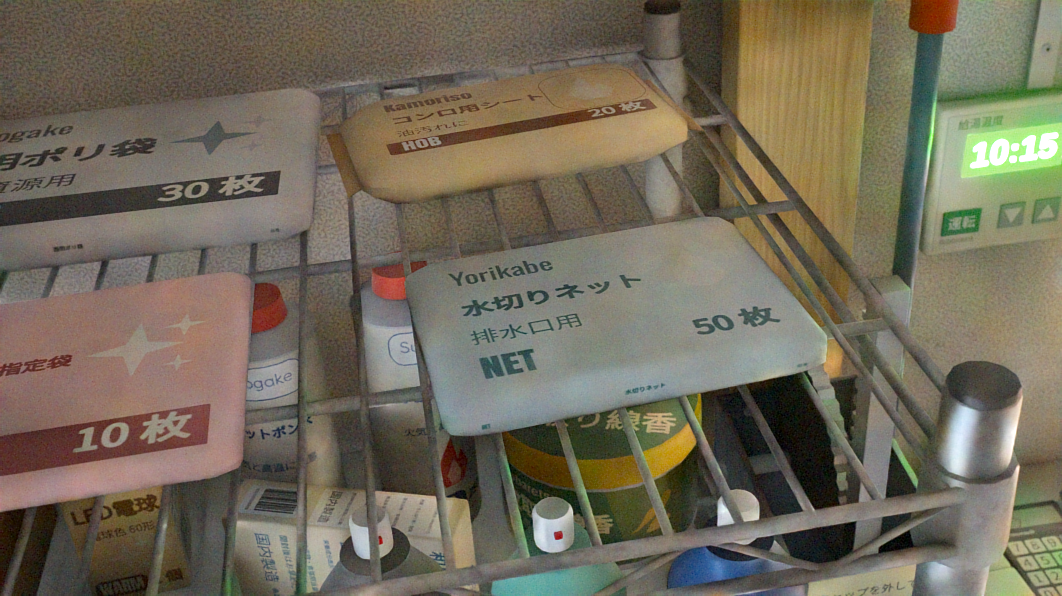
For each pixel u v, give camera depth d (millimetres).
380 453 783
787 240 595
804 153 789
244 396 451
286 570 692
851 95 773
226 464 416
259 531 679
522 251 508
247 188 575
